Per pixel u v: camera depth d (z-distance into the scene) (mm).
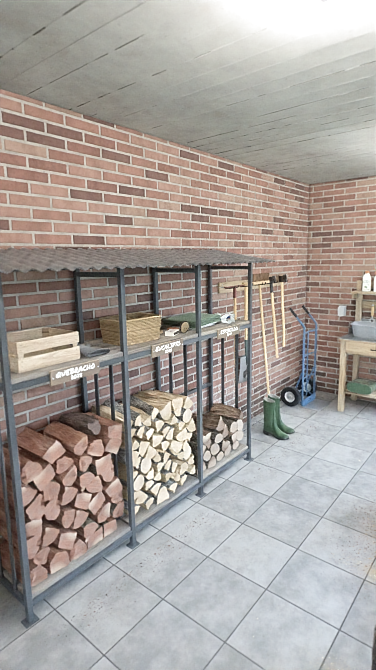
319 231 5161
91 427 2324
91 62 1874
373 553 2491
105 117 2602
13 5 1447
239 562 2439
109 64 1900
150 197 3047
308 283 5350
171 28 1612
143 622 2048
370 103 2448
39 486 2083
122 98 2300
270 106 2467
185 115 2596
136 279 3019
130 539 2592
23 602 2055
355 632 1972
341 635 1958
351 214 4884
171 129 2870
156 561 2459
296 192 4894
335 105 2467
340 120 2742
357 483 3259
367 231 4798
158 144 3055
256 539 2635
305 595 2192
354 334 4649
